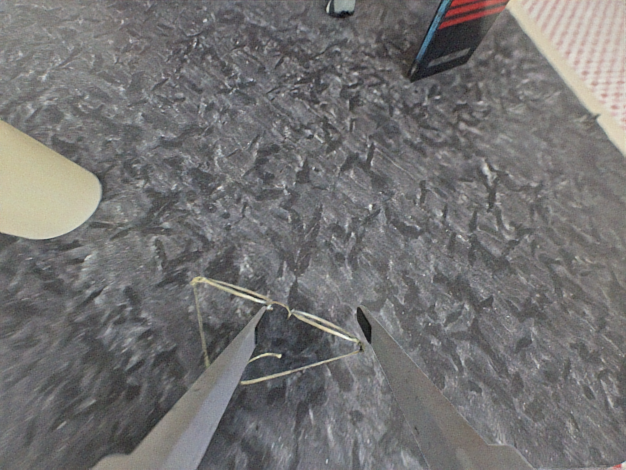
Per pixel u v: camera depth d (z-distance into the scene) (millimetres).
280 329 165
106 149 208
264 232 191
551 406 161
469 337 173
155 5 293
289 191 208
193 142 219
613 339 182
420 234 202
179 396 146
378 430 148
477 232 208
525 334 178
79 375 145
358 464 140
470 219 212
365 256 191
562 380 168
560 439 154
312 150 227
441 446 55
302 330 166
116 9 283
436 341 170
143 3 292
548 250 207
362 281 183
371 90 267
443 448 54
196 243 183
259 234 190
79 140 209
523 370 168
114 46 259
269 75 262
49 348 149
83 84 234
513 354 171
